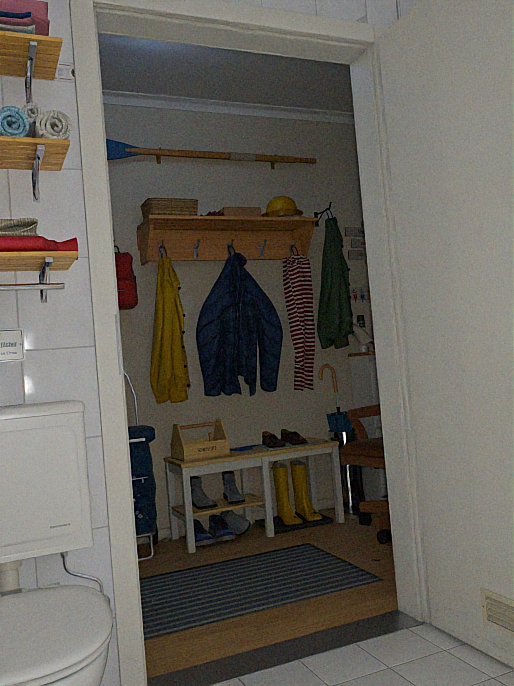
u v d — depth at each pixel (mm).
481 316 1828
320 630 2184
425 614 2176
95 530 1777
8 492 1562
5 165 1709
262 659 1997
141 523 3170
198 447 3347
